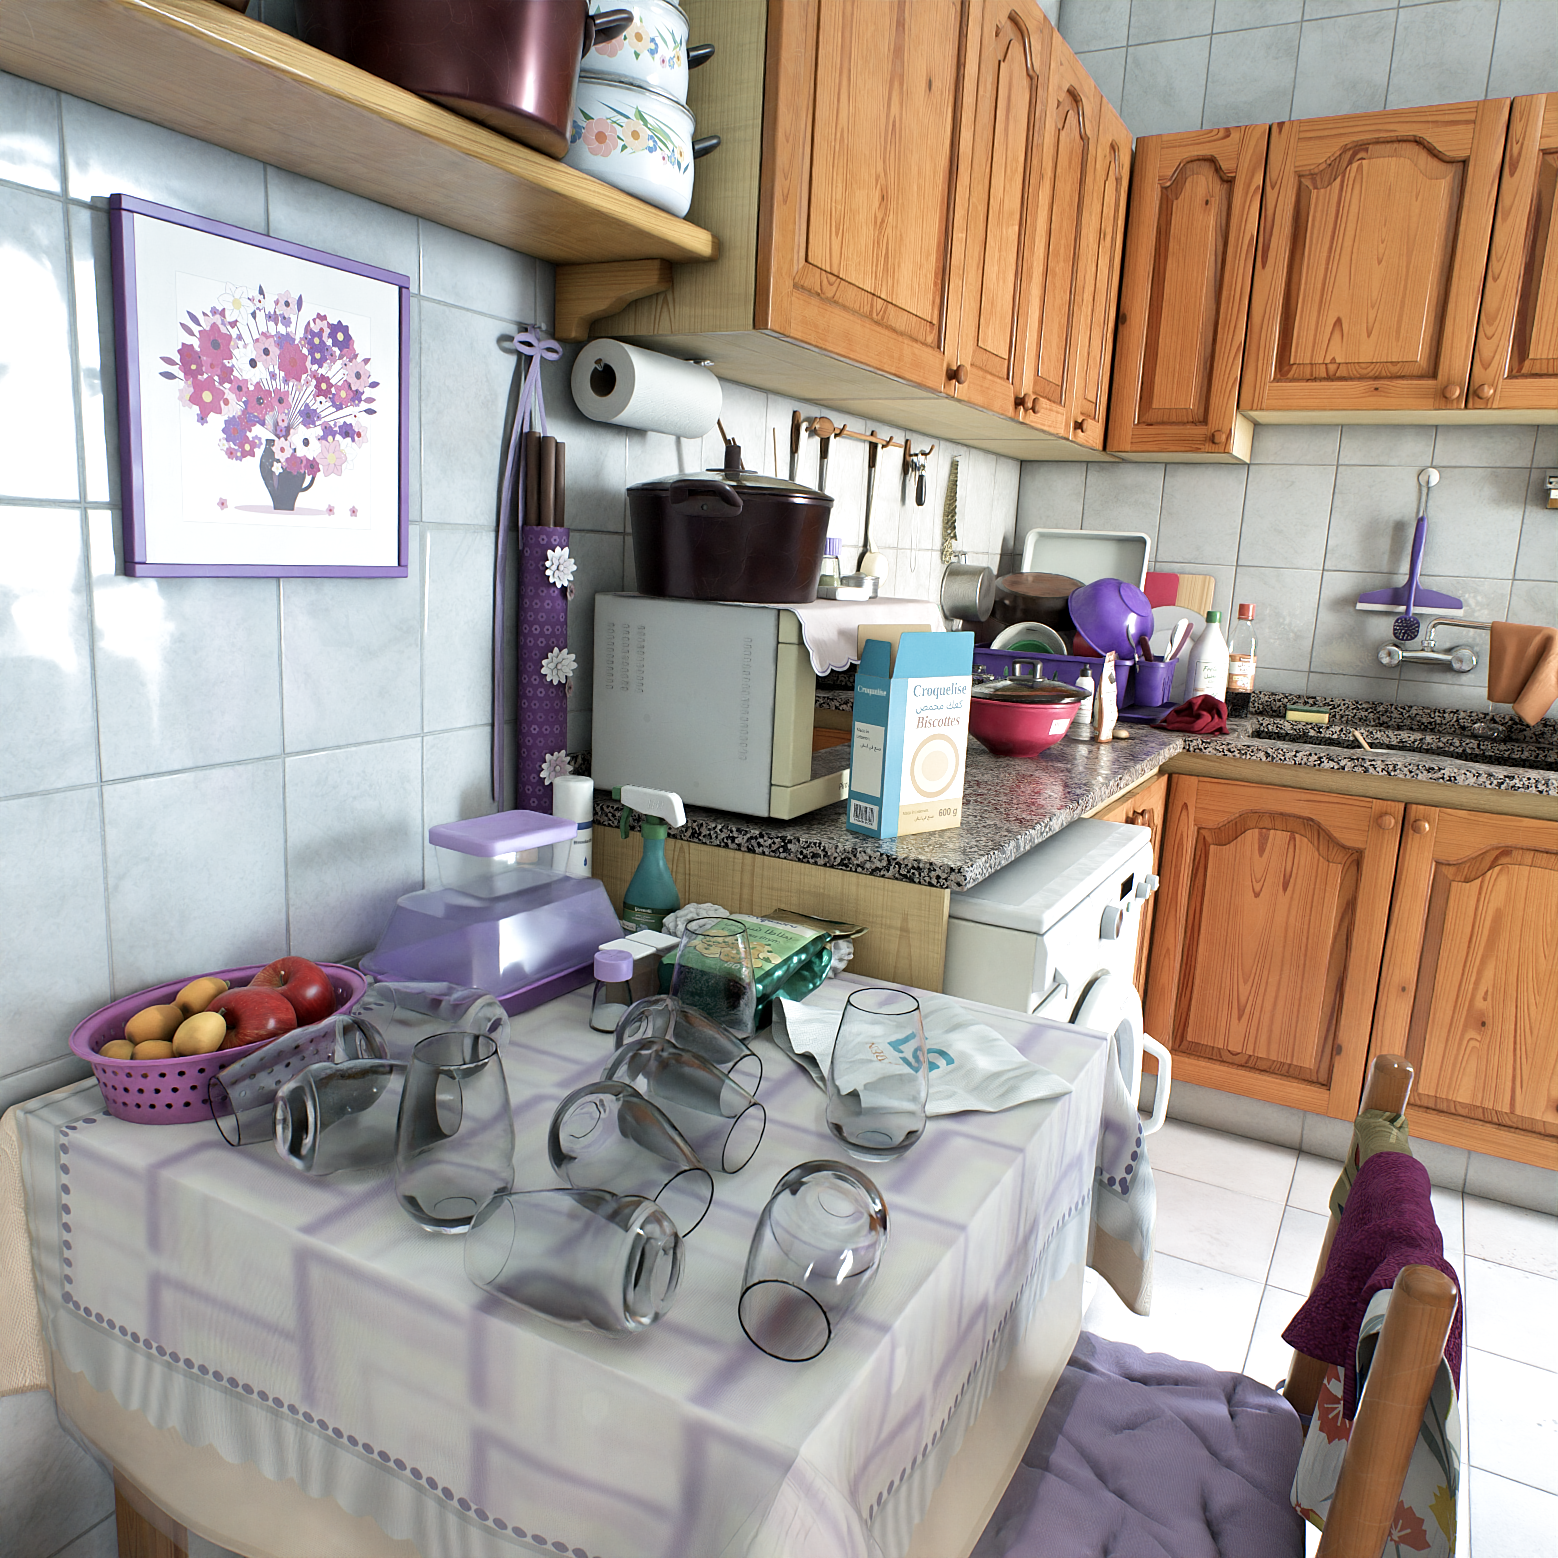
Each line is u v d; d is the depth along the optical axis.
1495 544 2.804
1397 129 2.528
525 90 1.084
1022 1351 1.166
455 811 1.535
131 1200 0.984
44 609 1.051
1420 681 2.919
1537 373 2.485
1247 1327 2.063
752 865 1.572
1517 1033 2.400
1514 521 2.780
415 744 1.459
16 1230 1.077
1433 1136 2.499
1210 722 2.661
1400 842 2.520
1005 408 2.263
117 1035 1.099
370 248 1.302
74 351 1.044
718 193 1.480
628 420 1.598
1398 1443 0.779
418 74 1.042
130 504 1.090
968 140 1.939
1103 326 2.795
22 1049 1.086
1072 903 1.534
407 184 1.220
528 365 1.523
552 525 1.542
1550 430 2.722
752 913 1.582
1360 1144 1.089
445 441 1.435
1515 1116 2.428
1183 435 2.815
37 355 1.017
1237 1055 2.672
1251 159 2.665
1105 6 3.030
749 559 1.545
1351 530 2.941
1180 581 3.130
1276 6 2.854
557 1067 1.187
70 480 1.055
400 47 1.035
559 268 1.554
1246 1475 1.066
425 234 1.366
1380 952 2.496
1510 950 2.384
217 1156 0.990
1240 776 2.596
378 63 1.041
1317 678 3.025
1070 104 2.378
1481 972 2.414
